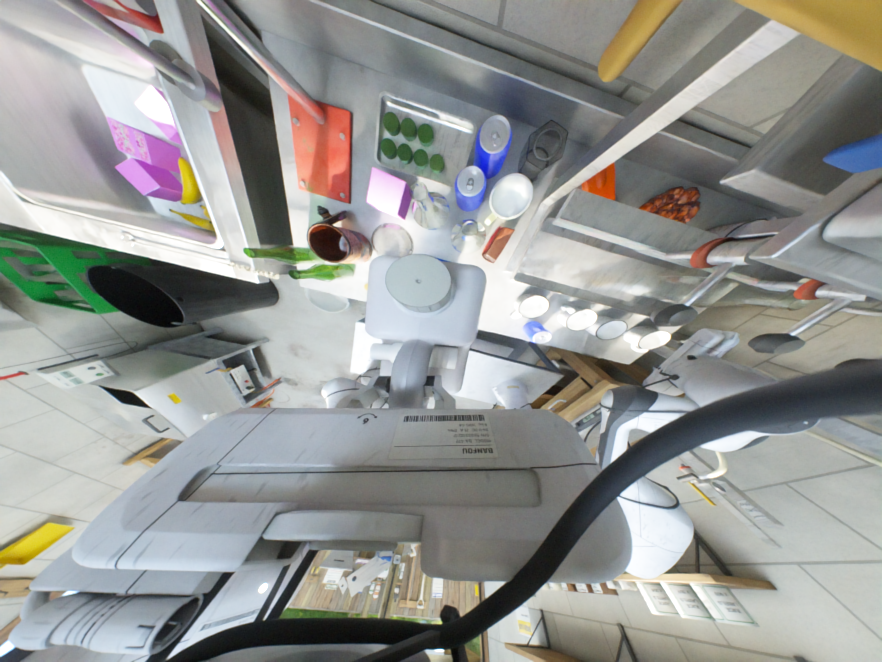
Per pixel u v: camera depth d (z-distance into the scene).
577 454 0.082
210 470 0.084
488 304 0.670
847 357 0.691
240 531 0.064
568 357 1.212
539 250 0.507
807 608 0.608
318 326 1.643
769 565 0.687
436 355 0.210
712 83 0.156
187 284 0.981
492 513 0.067
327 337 1.714
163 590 0.060
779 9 0.051
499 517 0.065
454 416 0.106
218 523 0.066
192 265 0.539
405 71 0.359
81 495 1.408
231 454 0.088
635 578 0.807
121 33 0.188
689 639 0.782
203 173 0.409
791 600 0.634
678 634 0.810
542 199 0.469
